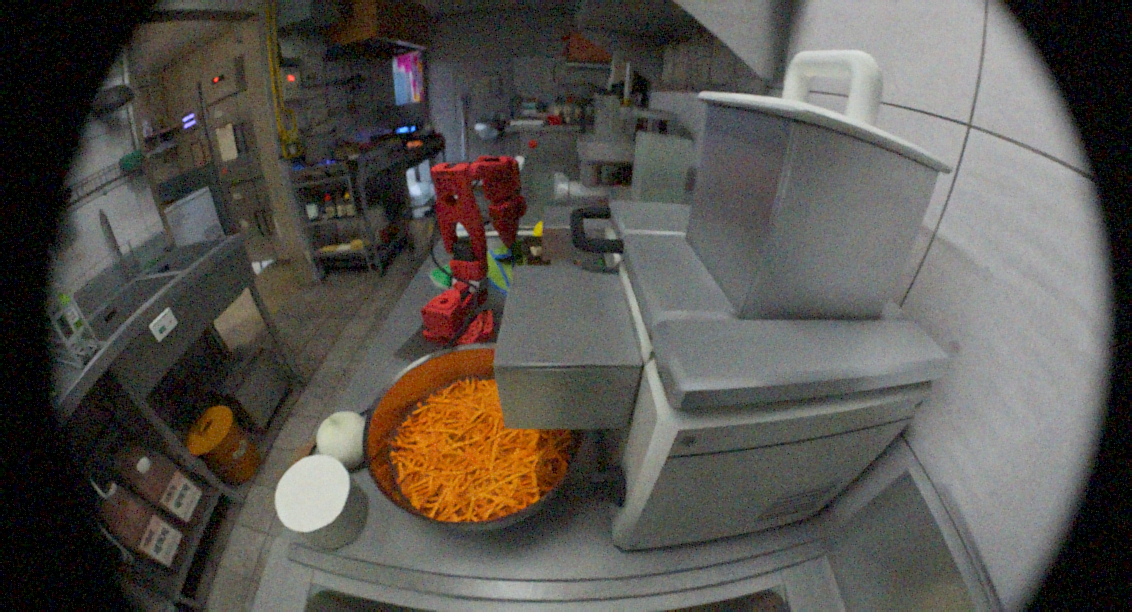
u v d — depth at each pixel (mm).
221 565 679
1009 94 88
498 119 4321
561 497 337
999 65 85
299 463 282
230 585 637
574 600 246
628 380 208
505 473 310
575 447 340
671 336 168
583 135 637
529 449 334
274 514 919
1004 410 123
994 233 131
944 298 182
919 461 194
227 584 634
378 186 3167
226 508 866
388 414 337
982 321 147
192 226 2315
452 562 270
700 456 176
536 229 770
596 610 244
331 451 311
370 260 2333
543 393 211
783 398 154
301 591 211
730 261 201
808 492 236
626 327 226
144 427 765
